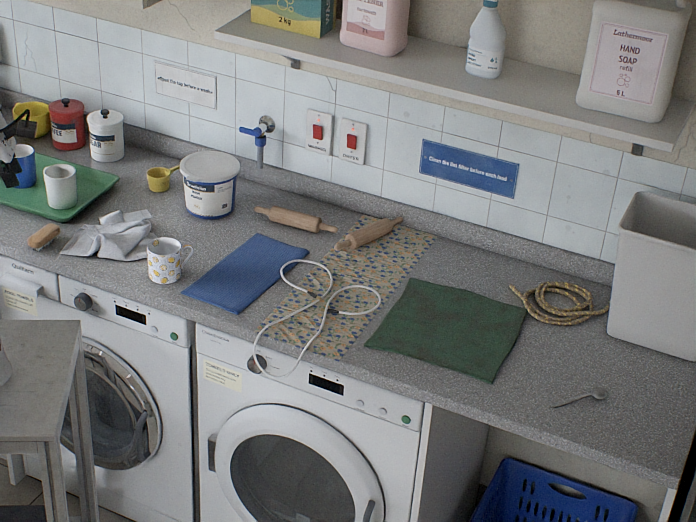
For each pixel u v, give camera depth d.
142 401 2.825
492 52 2.418
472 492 3.195
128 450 2.934
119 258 2.682
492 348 2.478
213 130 3.055
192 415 2.840
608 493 3.037
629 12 2.214
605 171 2.598
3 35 3.227
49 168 2.860
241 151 3.048
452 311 2.589
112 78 3.124
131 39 3.026
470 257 2.800
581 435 2.257
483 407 2.313
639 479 2.998
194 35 2.929
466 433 2.850
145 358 2.790
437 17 2.596
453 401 2.326
